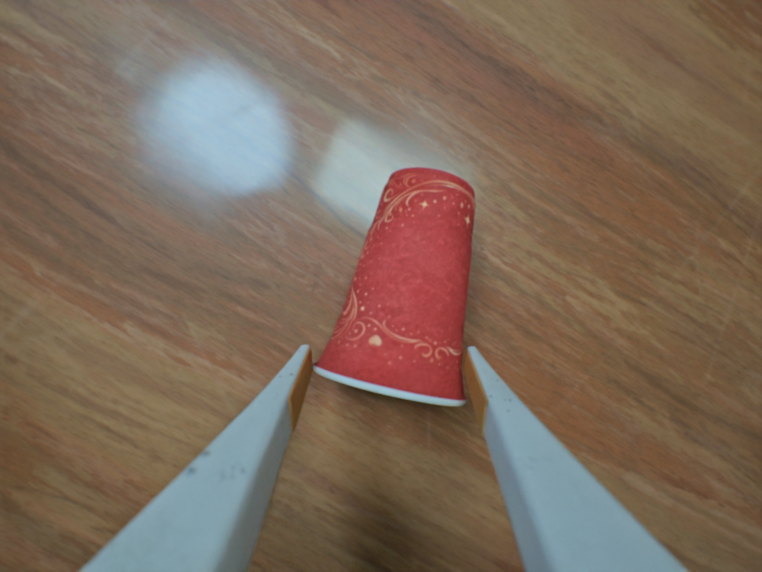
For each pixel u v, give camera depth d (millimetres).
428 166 241
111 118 229
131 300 231
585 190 248
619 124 249
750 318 256
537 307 247
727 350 256
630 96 249
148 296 231
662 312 252
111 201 229
